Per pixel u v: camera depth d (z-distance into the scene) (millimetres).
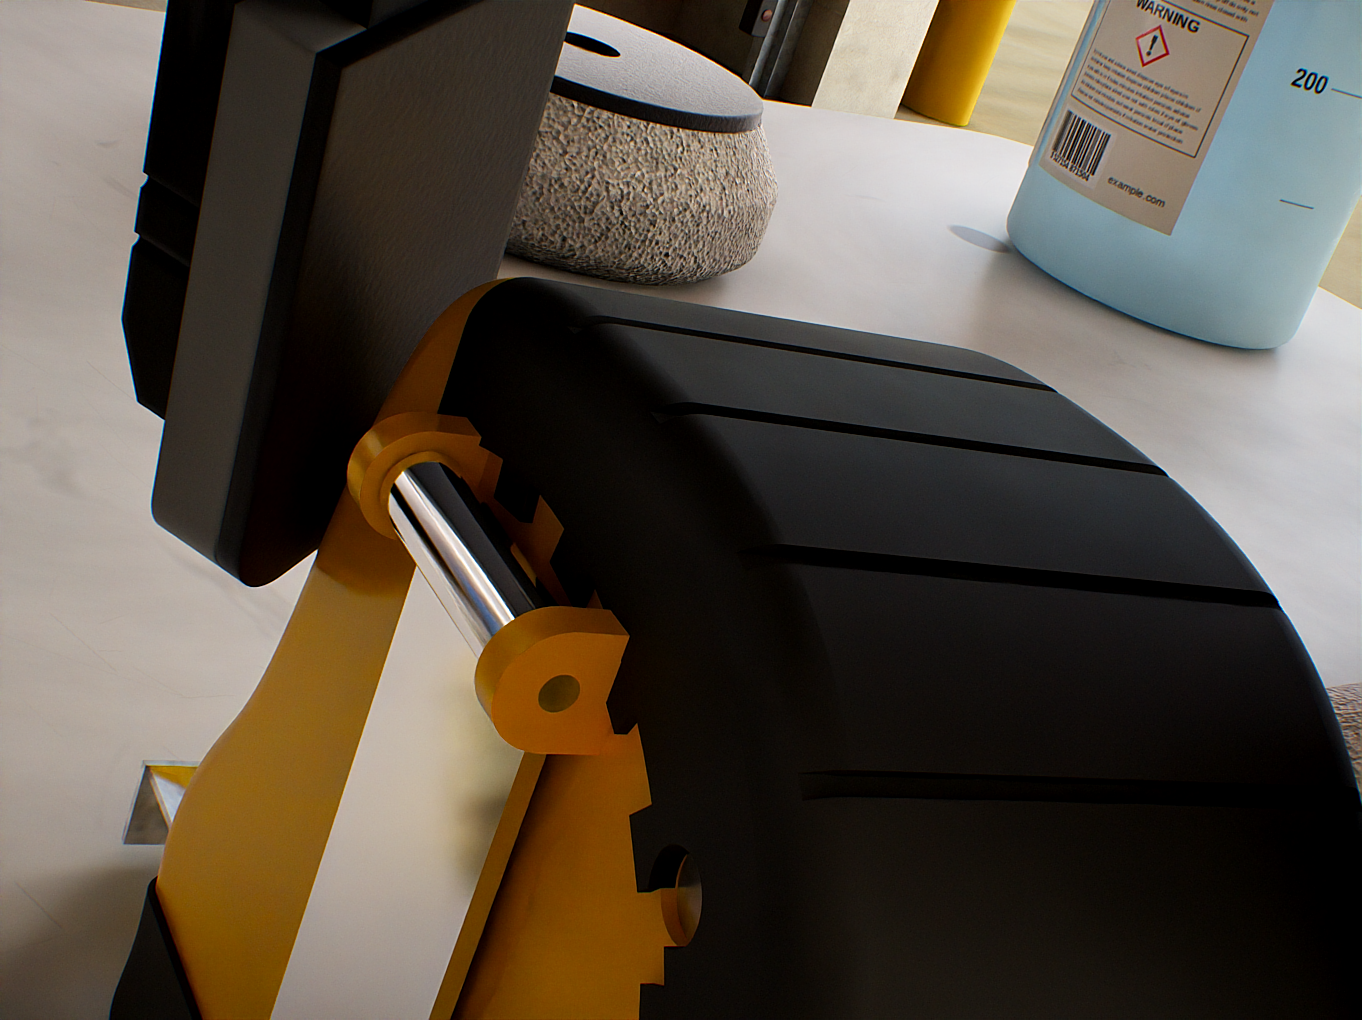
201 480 121
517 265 348
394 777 112
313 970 118
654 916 93
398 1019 109
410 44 107
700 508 92
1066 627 96
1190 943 92
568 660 95
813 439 99
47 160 319
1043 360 401
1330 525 367
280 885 130
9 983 157
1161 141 437
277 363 114
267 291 112
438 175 118
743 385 103
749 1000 85
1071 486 106
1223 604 103
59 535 219
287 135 106
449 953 104
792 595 89
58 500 226
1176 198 439
